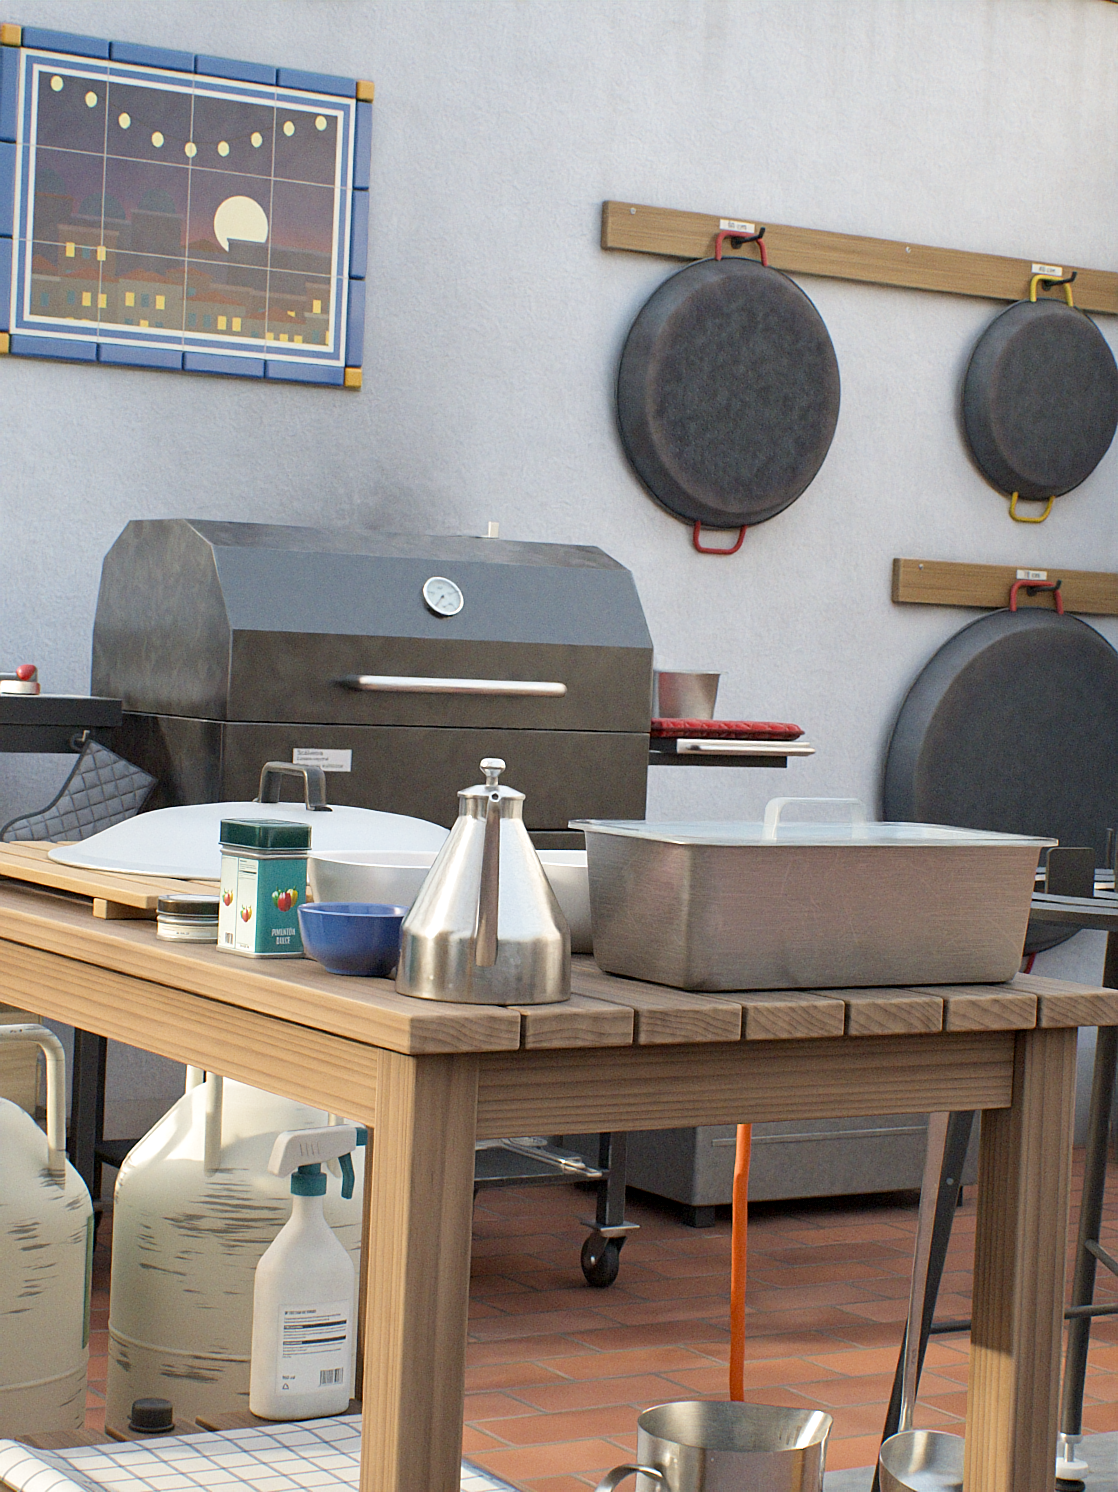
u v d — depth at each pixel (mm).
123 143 4742
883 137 5575
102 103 4719
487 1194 5137
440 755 4194
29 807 4727
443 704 4192
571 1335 4113
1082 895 2997
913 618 5675
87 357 4722
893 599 5635
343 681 4104
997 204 5733
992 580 5742
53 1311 2815
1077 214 5843
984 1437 2069
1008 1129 2054
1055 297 5791
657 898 1943
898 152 5596
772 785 5516
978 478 5744
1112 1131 6017
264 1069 1974
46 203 4677
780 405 5387
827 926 1961
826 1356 4056
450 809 4207
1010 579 5766
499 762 1853
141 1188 2980
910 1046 1998
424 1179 1785
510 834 1840
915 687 5634
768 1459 2071
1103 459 5914
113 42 4718
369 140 4975
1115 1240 4977
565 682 4300
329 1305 2764
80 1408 2879
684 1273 4557
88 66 4703
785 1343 4122
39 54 4658
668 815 5393
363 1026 1791
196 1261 2936
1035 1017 2007
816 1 5475
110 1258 4479
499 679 4239
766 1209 5114
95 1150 4366
